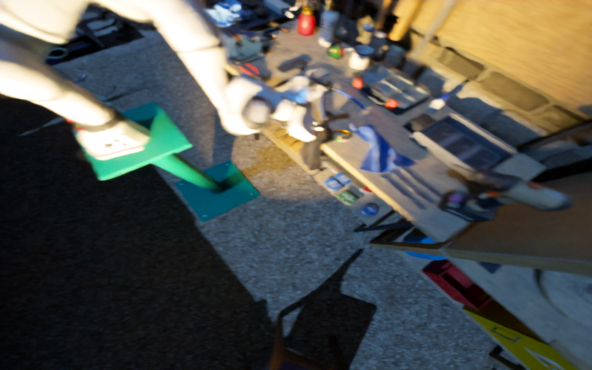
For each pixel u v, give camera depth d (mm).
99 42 2112
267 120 528
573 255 383
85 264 1357
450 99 866
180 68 2078
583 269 369
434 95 905
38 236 1423
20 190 1551
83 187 1567
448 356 1191
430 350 1201
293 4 1123
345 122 789
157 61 2113
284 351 886
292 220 1489
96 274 1335
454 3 555
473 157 715
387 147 717
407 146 750
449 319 1263
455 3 573
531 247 466
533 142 752
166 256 1383
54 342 1193
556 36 486
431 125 732
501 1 510
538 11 479
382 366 1169
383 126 784
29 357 1165
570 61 497
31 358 1163
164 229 1452
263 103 504
